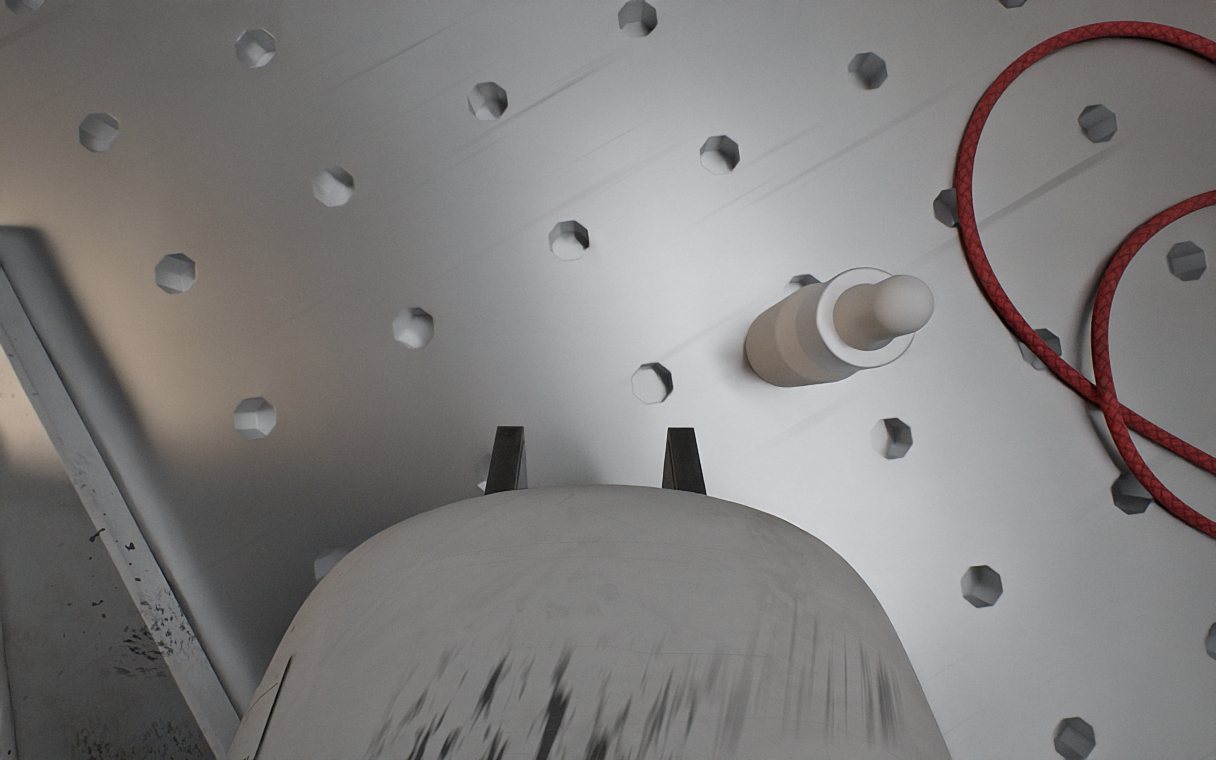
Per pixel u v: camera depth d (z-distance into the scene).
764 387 0.196
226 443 0.193
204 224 0.197
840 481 0.194
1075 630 0.192
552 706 0.051
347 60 0.202
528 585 0.060
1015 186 0.202
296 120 0.200
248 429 0.200
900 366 0.197
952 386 0.197
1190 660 0.192
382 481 0.193
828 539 0.193
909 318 0.114
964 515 0.194
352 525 0.191
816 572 0.069
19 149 0.198
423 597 0.061
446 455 0.193
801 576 0.067
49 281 0.195
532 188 0.199
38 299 0.195
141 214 0.197
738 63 0.203
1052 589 0.193
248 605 0.189
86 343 0.194
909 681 0.065
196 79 0.201
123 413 0.193
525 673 0.053
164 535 0.191
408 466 0.193
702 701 0.052
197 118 0.200
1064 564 0.193
